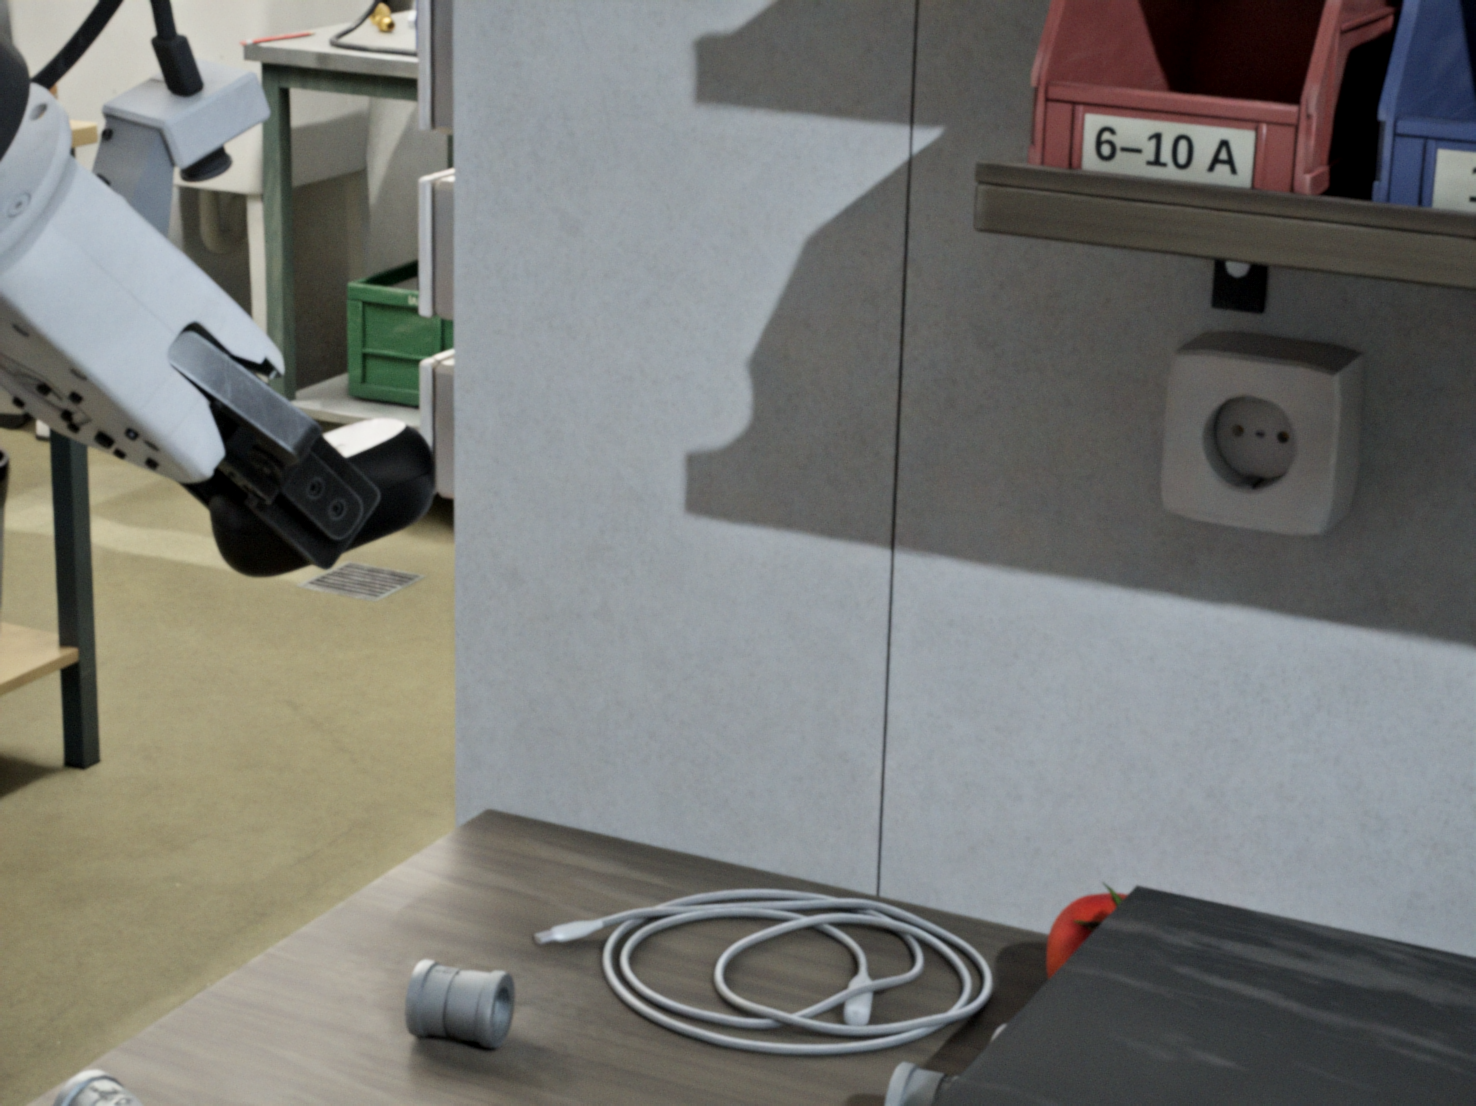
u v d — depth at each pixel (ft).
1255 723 4.126
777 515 4.384
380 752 12.955
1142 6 3.695
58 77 2.867
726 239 4.303
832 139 4.186
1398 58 3.277
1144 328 4.049
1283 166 3.337
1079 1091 3.328
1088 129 3.433
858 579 4.351
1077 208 3.425
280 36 15.604
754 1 4.185
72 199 2.669
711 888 4.465
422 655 14.183
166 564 15.430
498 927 4.311
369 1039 3.960
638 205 4.354
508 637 4.660
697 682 4.524
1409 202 3.286
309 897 11.469
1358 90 3.476
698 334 4.365
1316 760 4.100
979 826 4.367
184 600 14.876
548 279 4.457
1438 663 3.984
